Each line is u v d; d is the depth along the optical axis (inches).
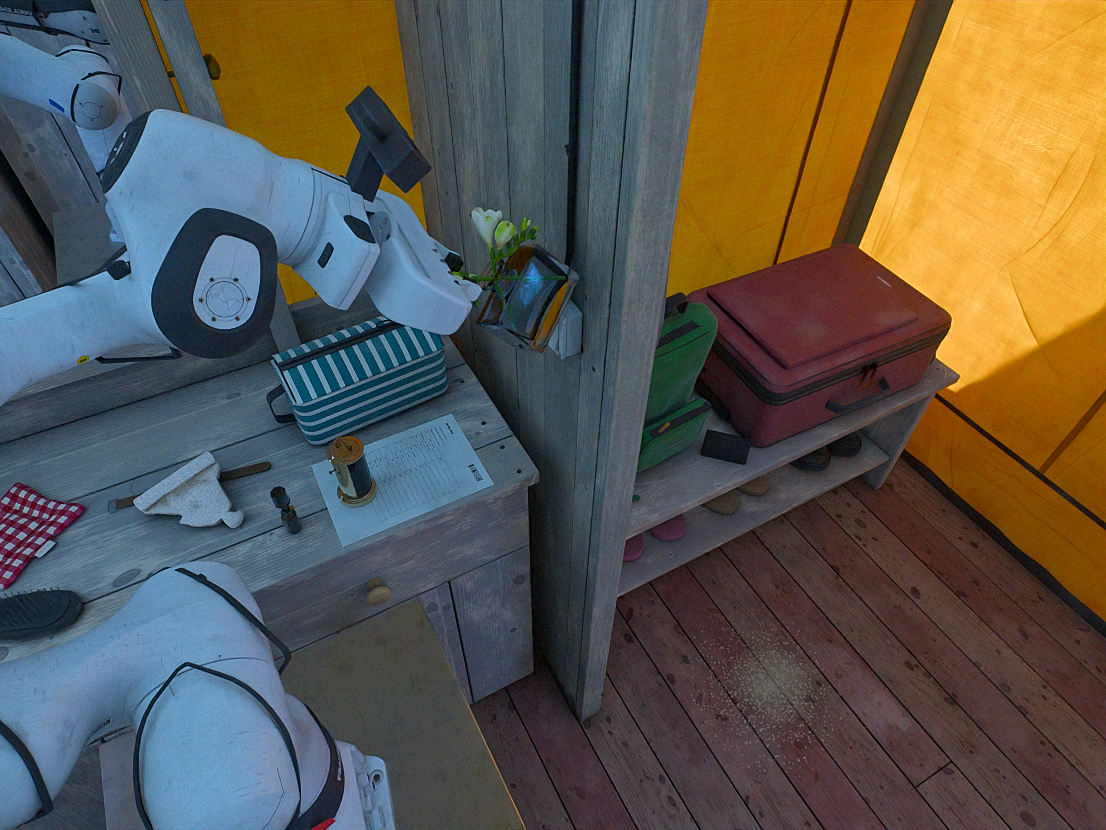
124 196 19.40
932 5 64.11
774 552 77.66
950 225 70.09
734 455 62.50
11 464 42.84
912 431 76.15
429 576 45.45
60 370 22.34
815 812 60.01
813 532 79.46
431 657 37.17
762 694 66.87
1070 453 67.49
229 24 39.49
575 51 25.15
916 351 64.39
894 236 76.47
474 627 53.20
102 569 37.87
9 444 43.94
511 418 50.25
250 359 48.43
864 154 73.85
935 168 69.42
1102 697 66.75
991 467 75.69
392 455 43.33
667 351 52.82
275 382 47.77
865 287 66.07
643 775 62.00
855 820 59.61
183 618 22.17
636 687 67.37
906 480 84.58
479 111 35.72
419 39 39.84
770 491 76.03
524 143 32.26
